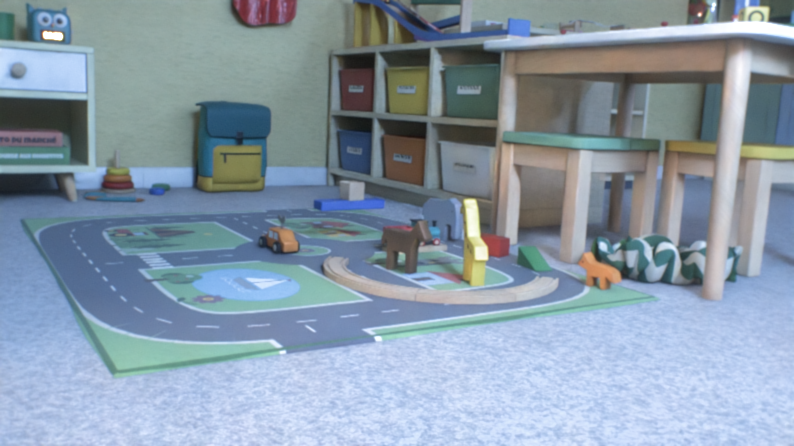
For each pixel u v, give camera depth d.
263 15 2.613
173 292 1.185
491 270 1.459
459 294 1.210
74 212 1.955
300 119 2.809
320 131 2.860
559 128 2.077
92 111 2.088
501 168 1.761
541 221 2.097
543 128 2.046
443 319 1.105
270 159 2.771
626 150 1.629
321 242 1.667
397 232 1.396
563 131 2.087
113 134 2.468
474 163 2.102
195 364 0.883
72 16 2.348
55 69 2.024
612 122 3.417
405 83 2.396
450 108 2.201
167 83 2.533
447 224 1.742
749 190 1.524
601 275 1.338
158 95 2.524
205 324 1.027
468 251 1.339
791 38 1.250
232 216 1.974
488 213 2.077
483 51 2.285
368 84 2.602
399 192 2.478
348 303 1.169
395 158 2.466
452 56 2.257
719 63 1.302
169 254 1.467
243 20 2.636
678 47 1.371
